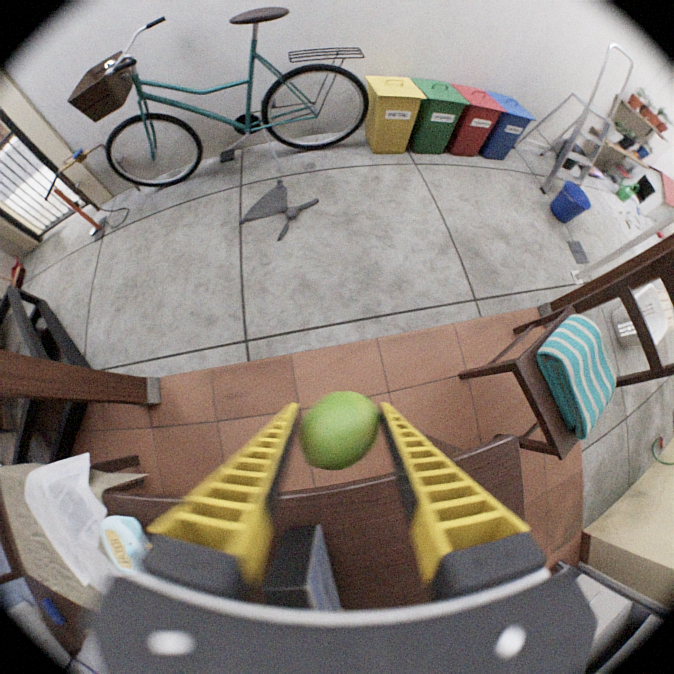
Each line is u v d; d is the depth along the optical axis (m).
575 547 0.837
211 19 0.546
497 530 0.061
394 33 0.787
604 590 0.421
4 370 0.302
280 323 1.164
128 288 1.209
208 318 1.167
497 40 0.723
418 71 1.044
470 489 0.077
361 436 0.139
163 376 1.093
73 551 0.250
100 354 1.111
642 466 0.930
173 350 1.127
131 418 1.034
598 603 0.383
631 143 1.016
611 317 1.208
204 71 0.833
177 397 1.070
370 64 0.998
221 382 1.093
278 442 0.113
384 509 0.318
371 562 0.296
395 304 1.192
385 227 1.298
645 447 0.965
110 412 1.034
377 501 0.322
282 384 1.096
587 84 0.792
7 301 0.766
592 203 1.489
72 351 0.965
